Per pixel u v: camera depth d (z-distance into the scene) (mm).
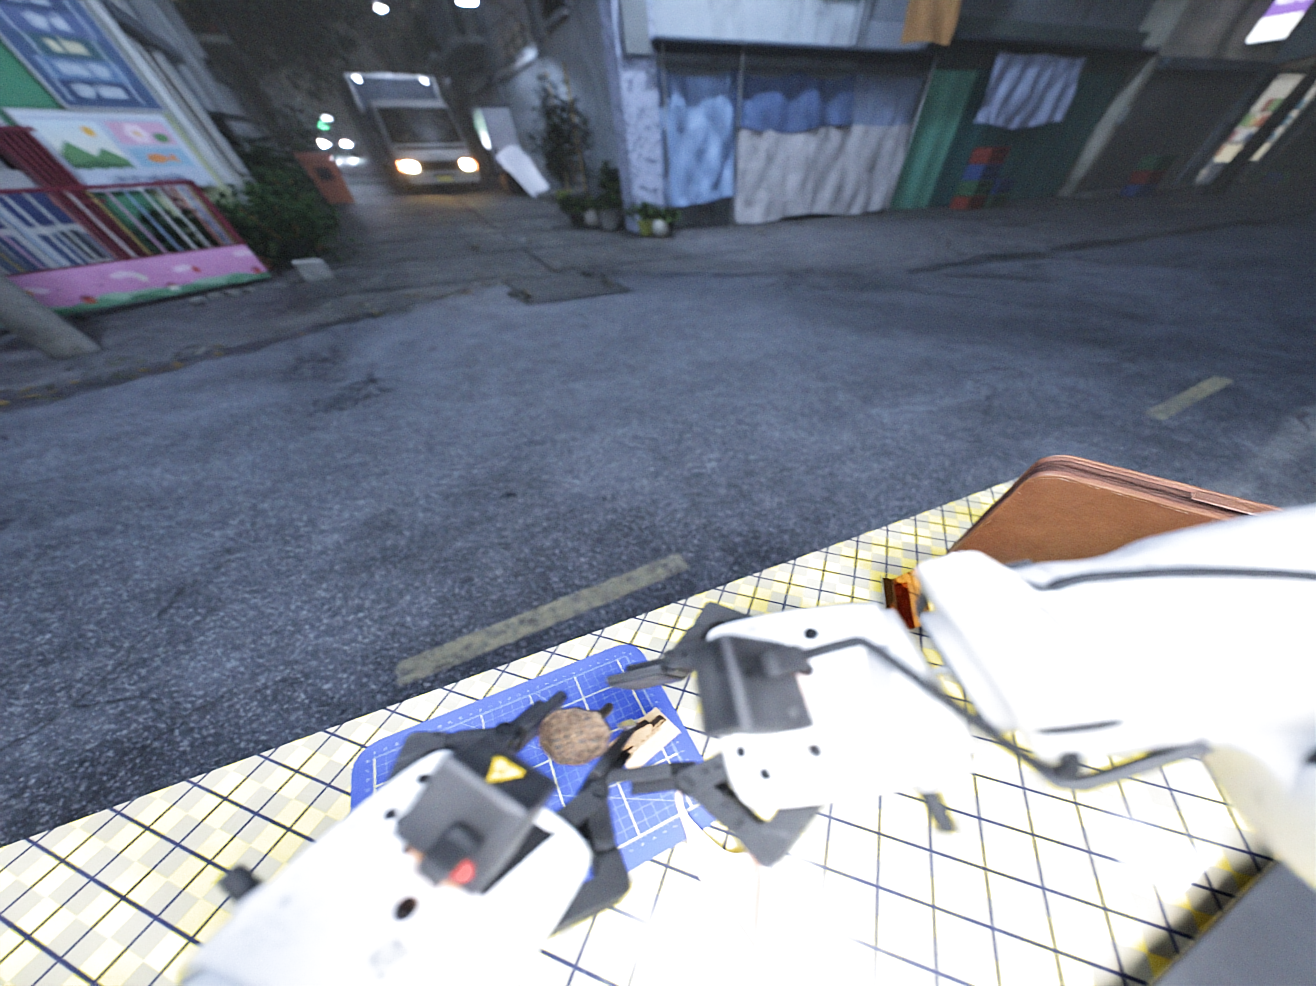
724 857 344
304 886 150
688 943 315
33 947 322
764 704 155
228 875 158
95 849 367
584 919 181
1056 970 301
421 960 140
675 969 305
